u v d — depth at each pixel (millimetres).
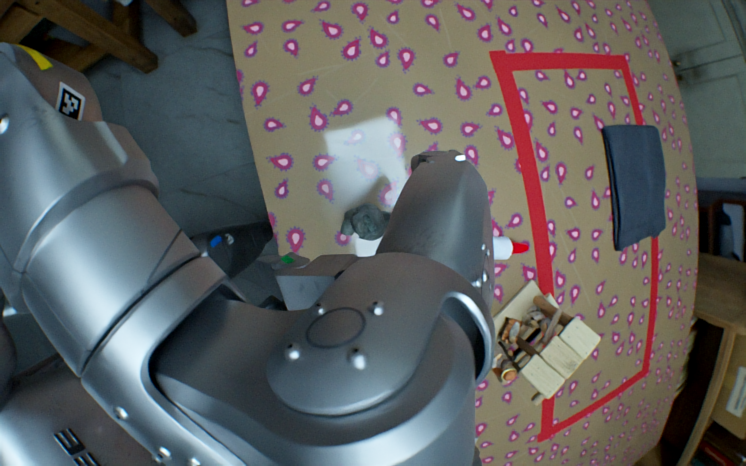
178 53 1031
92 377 50
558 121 373
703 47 554
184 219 1123
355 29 340
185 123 1076
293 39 336
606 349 430
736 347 372
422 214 114
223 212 1134
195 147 1093
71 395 137
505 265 391
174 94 1055
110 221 60
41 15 367
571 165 382
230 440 57
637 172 376
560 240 394
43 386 120
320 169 359
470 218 111
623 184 381
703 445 432
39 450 85
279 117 348
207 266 81
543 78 364
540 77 364
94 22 571
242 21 327
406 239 109
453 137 366
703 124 713
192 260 78
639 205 386
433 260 90
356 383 53
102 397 51
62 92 69
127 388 52
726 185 865
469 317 97
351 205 367
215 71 1060
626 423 473
